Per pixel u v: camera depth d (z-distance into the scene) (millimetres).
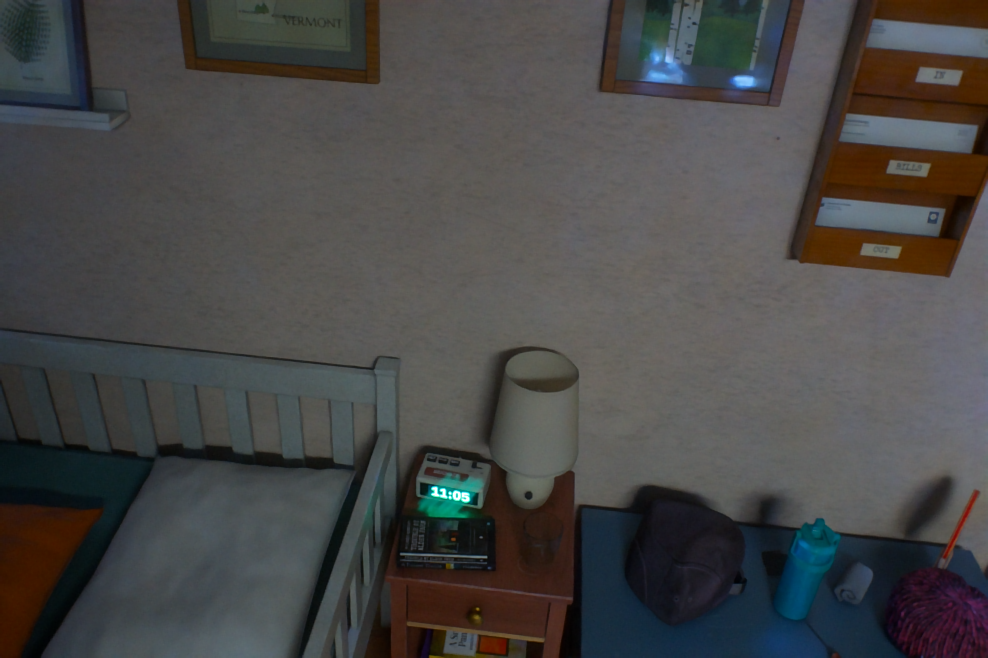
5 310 1846
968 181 1395
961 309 1595
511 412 1598
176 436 1990
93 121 1494
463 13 1408
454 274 1675
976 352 1641
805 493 1875
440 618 1647
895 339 1645
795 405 1753
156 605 1418
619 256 1615
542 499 1733
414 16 1419
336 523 1794
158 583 1466
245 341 1819
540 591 1564
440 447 1918
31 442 2055
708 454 1846
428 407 1861
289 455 1918
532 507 1746
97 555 1674
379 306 1734
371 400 1799
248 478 1701
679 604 1593
